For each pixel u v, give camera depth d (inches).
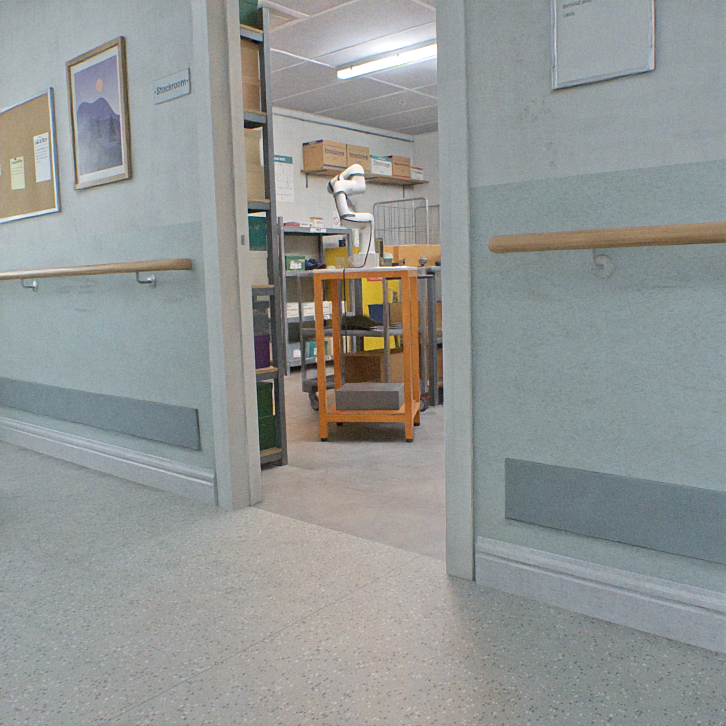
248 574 79.11
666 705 52.18
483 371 72.13
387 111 265.69
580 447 66.17
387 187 303.94
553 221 65.33
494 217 69.26
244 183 99.55
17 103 130.18
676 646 60.48
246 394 101.39
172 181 102.47
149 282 108.04
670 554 61.71
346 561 81.98
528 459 69.91
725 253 56.05
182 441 107.35
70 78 117.24
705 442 58.74
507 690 55.19
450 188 71.61
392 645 62.78
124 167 108.84
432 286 171.83
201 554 85.31
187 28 96.45
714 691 53.58
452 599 71.39
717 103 55.06
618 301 62.24
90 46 112.97
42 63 123.87
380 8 161.55
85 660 61.39
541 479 68.61
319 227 257.95
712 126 55.51
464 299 72.08
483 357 71.94
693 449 59.45
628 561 64.32
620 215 61.22
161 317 108.15
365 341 269.90
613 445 64.05
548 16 63.20
